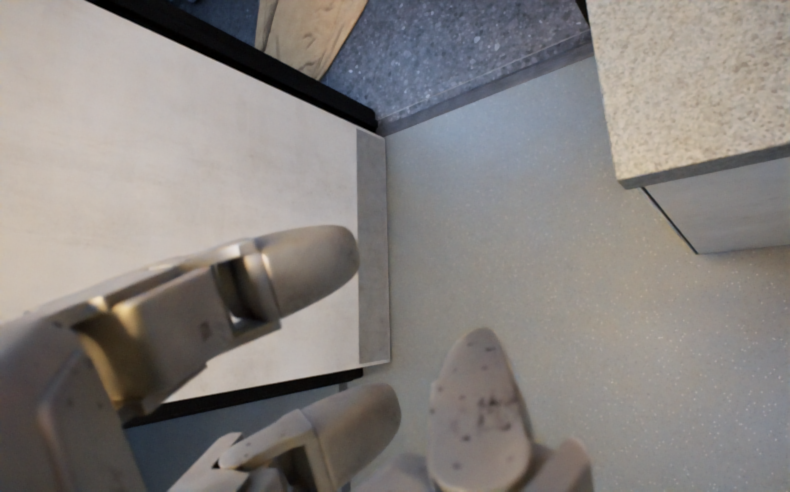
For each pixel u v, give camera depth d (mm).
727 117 243
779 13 235
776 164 326
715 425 944
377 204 1560
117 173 896
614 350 1084
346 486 1566
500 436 60
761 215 523
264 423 1901
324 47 1949
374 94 1730
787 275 902
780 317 900
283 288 116
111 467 60
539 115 1286
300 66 2049
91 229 846
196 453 2209
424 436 1392
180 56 1039
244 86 1174
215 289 102
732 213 501
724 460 927
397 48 1683
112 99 907
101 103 889
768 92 233
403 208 1564
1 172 750
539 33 1318
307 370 1215
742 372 927
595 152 1173
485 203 1361
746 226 596
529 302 1234
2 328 62
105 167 879
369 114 1686
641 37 277
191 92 1049
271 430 127
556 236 1210
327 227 130
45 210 792
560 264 1193
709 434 948
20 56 793
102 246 857
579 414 1116
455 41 1513
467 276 1368
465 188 1413
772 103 232
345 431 129
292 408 1800
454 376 81
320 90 1486
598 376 1099
